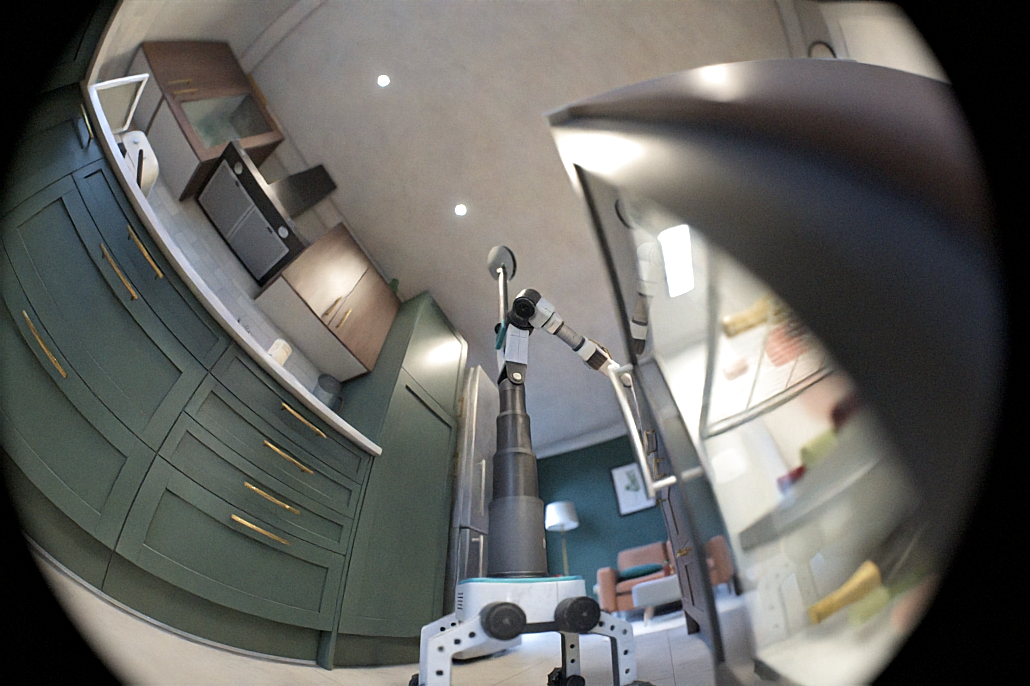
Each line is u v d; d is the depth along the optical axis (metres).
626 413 0.591
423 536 1.170
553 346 3.037
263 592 0.459
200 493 0.453
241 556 0.470
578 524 3.298
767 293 0.083
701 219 0.117
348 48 1.337
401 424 1.386
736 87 0.082
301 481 0.779
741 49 1.137
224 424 0.610
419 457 1.407
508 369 1.132
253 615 0.410
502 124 1.768
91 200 0.257
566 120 0.412
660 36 1.243
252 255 1.256
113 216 0.343
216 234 1.145
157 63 0.435
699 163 0.095
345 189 2.026
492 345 3.034
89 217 0.260
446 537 1.295
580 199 0.485
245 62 1.175
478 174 1.999
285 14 0.991
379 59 1.424
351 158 1.875
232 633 0.316
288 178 1.507
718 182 0.089
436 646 0.354
